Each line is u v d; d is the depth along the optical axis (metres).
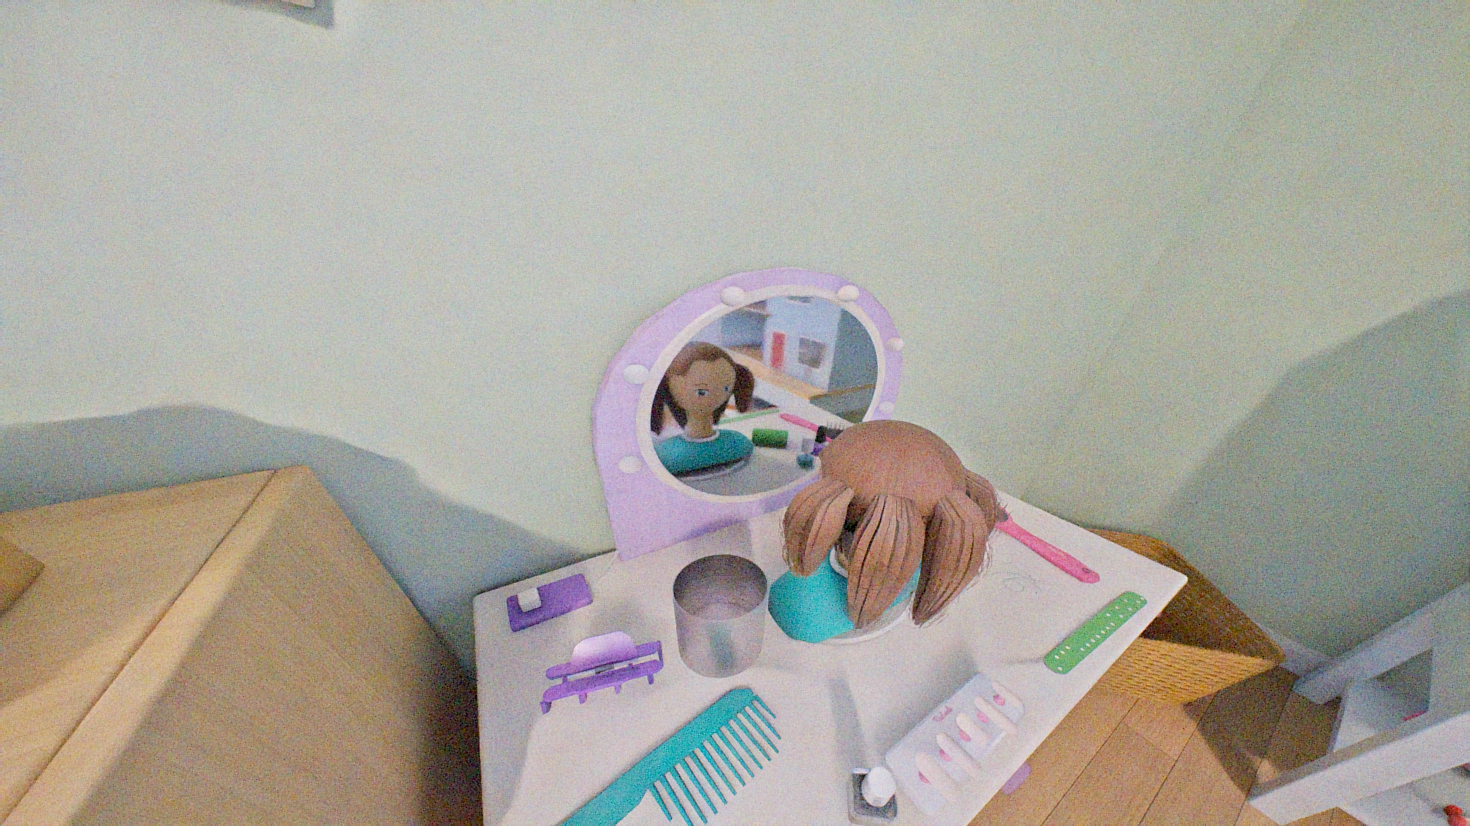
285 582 0.222
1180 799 0.683
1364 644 0.781
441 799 0.309
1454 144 0.610
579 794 0.265
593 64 0.269
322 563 0.261
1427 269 0.654
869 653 0.366
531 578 0.436
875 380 0.528
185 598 0.176
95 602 0.173
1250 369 0.838
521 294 0.315
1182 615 0.890
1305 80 0.695
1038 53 0.448
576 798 0.263
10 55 0.174
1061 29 0.448
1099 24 0.472
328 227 0.246
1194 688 0.780
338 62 0.217
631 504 0.424
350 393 0.292
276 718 0.185
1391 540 0.756
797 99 0.345
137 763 0.128
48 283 0.207
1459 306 0.641
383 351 0.290
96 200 0.202
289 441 0.289
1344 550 0.805
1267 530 0.884
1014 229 0.587
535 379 0.353
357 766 0.228
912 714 0.319
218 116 0.207
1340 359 0.745
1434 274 0.650
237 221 0.227
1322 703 0.835
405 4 0.219
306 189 0.234
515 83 0.255
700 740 0.293
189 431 0.260
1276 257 0.772
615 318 0.361
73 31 0.178
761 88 0.327
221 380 0.256
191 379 0.249
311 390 0.280
